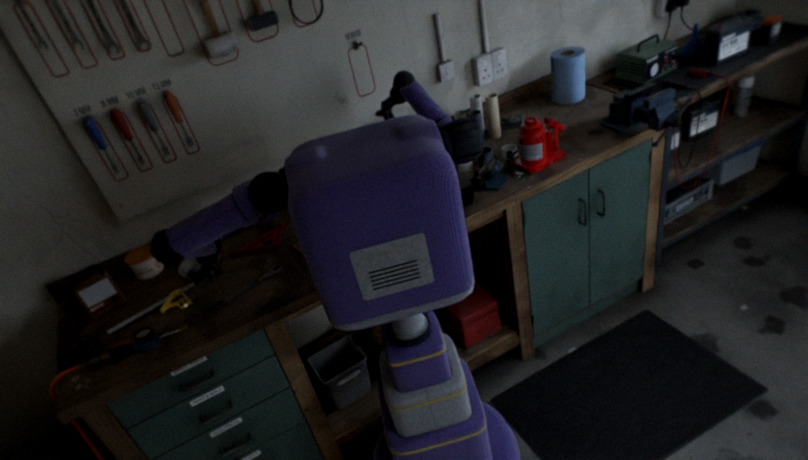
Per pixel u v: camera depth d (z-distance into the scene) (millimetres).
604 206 2330
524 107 2636
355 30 2156
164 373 1743
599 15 2688
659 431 2214
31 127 1865
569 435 2276
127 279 2152
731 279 2771
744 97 2935
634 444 2192
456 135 1435
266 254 2095
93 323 1970
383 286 1451
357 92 2270
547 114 2529
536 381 2517
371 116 2345
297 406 2108
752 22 2844
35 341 2181
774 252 2857
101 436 1791
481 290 2537
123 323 1918
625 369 2474
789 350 2396
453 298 1516
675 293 2772
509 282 2386
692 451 2134
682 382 2368
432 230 1386
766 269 2778
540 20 2551
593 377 2472
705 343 2505
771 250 2872
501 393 2504
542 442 2277
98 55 1828
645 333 2606
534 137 2101
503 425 2174
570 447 2236
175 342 1797
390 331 1805
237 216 1446
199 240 1474
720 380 2342
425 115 1828
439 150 1342
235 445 2056
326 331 2799
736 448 2112
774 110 2971
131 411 1798
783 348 2409
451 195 1351
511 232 2208
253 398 1996
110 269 2160
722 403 2259
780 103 3013
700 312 2647
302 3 2029
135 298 2040
